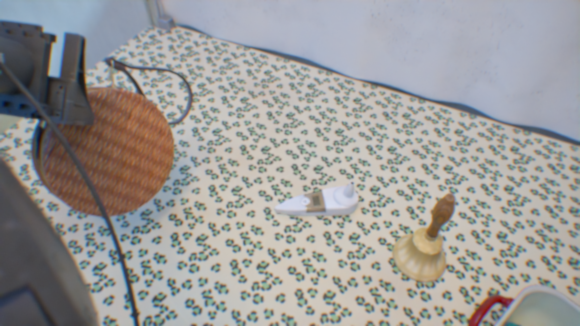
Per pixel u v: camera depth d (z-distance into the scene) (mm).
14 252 162
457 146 802
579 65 731
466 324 571
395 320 571
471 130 833
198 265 618
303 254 635
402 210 696
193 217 674
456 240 660
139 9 1152
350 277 612
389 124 838
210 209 686
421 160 774
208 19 1003
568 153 798
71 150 344
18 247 162
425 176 748
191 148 777
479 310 509
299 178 736
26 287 172
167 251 632
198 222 668
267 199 703
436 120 850
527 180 749
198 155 766
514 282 615
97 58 1399
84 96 498
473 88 853
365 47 874
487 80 824
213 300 583
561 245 660
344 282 607
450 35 783
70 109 449
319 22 892
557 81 763
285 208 673
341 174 745
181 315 567
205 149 776
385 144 799
